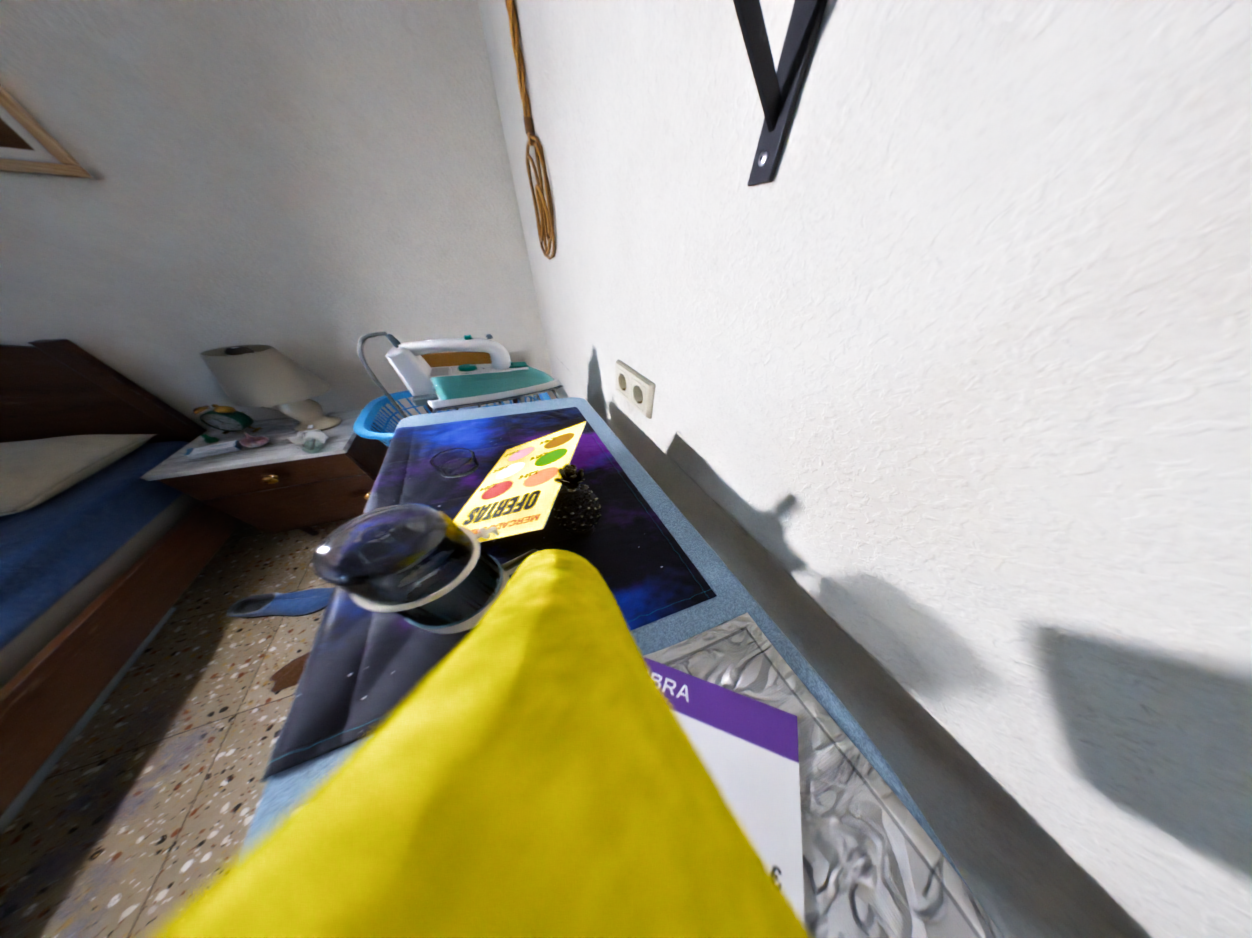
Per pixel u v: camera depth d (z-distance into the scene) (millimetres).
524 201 793
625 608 247
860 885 140
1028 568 141
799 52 154
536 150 553
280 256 786
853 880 141
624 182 343
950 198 127
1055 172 103
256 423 1020
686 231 277
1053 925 180
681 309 321
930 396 154
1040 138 104
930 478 165
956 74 116
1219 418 92
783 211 191
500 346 554
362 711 186
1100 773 141
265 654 842
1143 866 137
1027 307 118
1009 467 136
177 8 526
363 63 625
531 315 1118
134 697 753
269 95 615
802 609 297
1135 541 112
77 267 688
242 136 639
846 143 152
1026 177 109
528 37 453
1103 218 98
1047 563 135
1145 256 94
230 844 574
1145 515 109
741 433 296
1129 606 118
